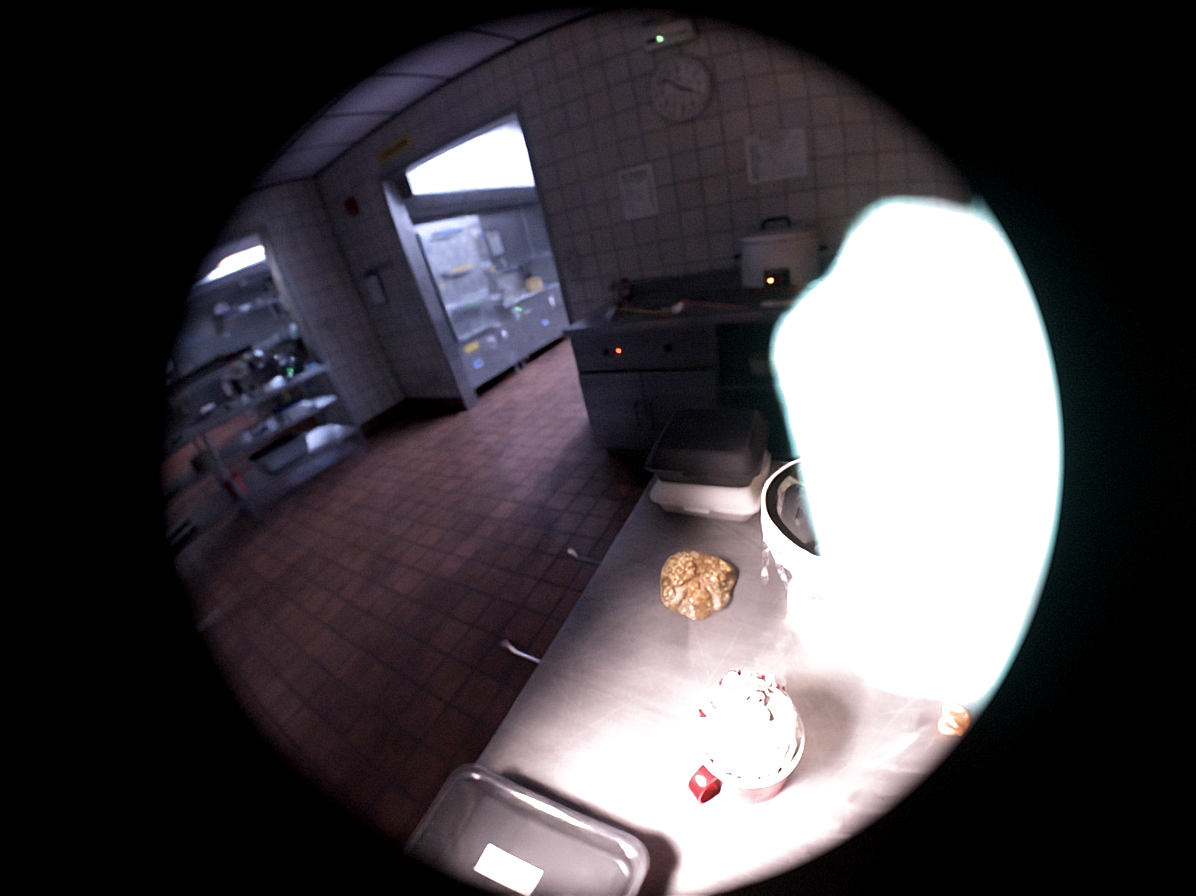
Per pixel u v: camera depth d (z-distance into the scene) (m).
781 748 0.300
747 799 0.331
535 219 6.150
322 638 1.753
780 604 0.537
